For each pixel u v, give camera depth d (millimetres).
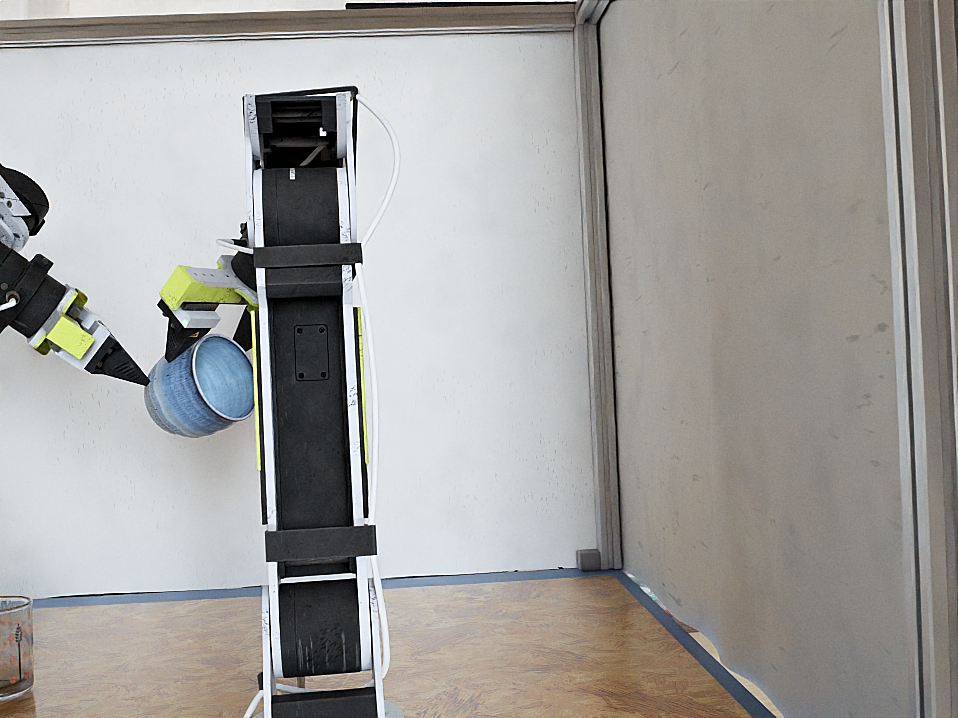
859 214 730
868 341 724
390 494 1592
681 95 1168
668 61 1208
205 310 958
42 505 1550
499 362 1599
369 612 664
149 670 1138
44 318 942
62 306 944
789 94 847
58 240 1554
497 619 1298
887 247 683
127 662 1173
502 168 1601
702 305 1128
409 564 1595
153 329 1559
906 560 595
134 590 1561
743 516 1014
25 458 1547
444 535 1593
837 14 751
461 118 1594
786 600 896
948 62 571
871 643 740
